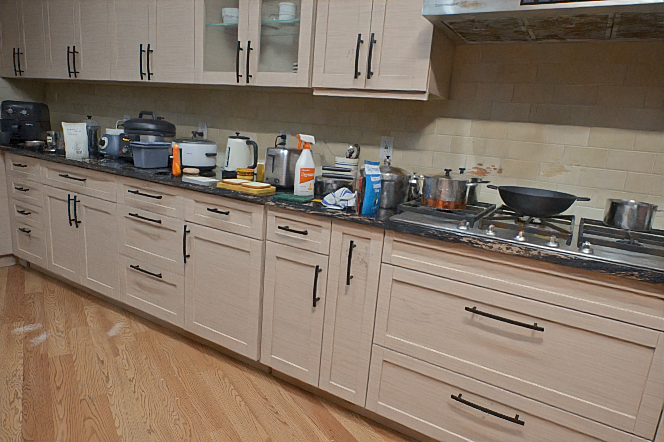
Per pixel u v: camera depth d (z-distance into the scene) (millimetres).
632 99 1632
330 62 1906
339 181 1964
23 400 1782
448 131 2000
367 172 1598
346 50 1858
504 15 1411
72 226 2655
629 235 1396
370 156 2221
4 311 2515
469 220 1514
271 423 1772
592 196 1747
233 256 2000
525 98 1816
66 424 1669
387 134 2156
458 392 1535
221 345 2125
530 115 1816
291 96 2412
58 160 2577
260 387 2005
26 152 2754
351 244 1615
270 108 2499
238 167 2335
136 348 2244
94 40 2727
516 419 1403
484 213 1661
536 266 1331
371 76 1808
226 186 1942
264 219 1877
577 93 1719
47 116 3395
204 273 2119
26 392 1833
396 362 1635
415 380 1615
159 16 2401
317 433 1737
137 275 2404
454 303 1492
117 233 2429
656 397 1221
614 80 1651
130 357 2158
